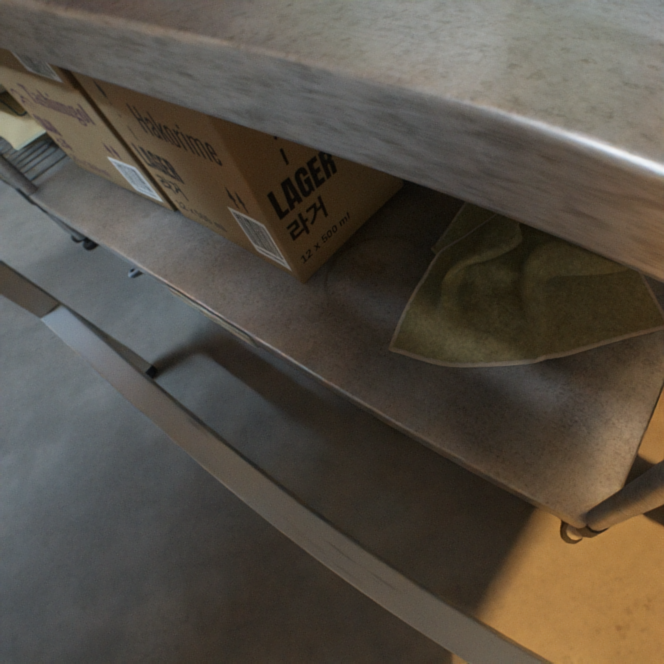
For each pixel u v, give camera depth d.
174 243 0.602
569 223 0.112
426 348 0.518
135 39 0.130
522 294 0.550
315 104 0.118
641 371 0.510
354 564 0.358
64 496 0.575
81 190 0.668
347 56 0.107
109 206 0.645
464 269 0.565
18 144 0.677
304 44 0.111
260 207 0.435
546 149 0.095
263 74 0.117
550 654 0.505
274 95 0.123
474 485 0.605
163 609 0.512
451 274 0.539
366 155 0.128
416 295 0.552
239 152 0.378
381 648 0.505
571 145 0.092
